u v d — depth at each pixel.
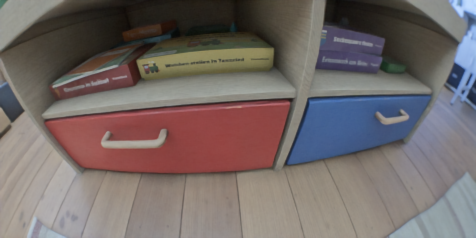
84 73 0.293
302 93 0.253
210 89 0.286
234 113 0.283
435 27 0.160
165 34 0.560
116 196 0.377
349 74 0.311
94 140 0.336
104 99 0.303
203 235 0.296
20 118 0.859
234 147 0.342
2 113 0.647
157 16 0.782
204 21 0.812
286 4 0.236
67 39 0.377
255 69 0.333
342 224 0.253
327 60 0.319
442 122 0.362
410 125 0.319
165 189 0.397
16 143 0.580
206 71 0.340
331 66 0.327
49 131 0.323
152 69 0.332
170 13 0.776
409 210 0.193
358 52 0.294
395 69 0.314
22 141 0.594
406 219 0.181
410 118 0.297
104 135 0.306
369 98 0.260
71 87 0.324
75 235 0.266
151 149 0.349
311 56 0.210
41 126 0.295
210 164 0.383
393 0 0.224
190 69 0.333
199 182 0.410
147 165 0.392
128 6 0.738
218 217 0.329
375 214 0.237
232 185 0.394
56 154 0.510
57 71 0.353
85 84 0.323
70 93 0.335
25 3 0.111
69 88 0.325
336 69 0.330
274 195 0.356
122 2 0.559
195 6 0.757
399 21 0.310
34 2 0.116
